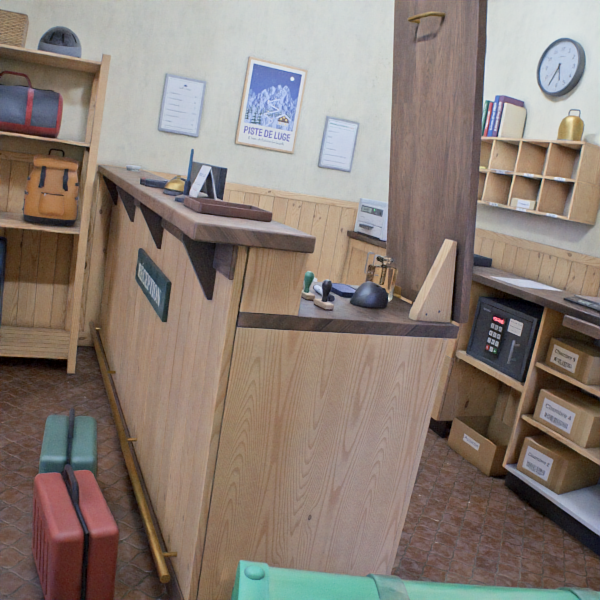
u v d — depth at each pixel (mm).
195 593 1491
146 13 3288
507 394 3205
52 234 3383
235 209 1466
